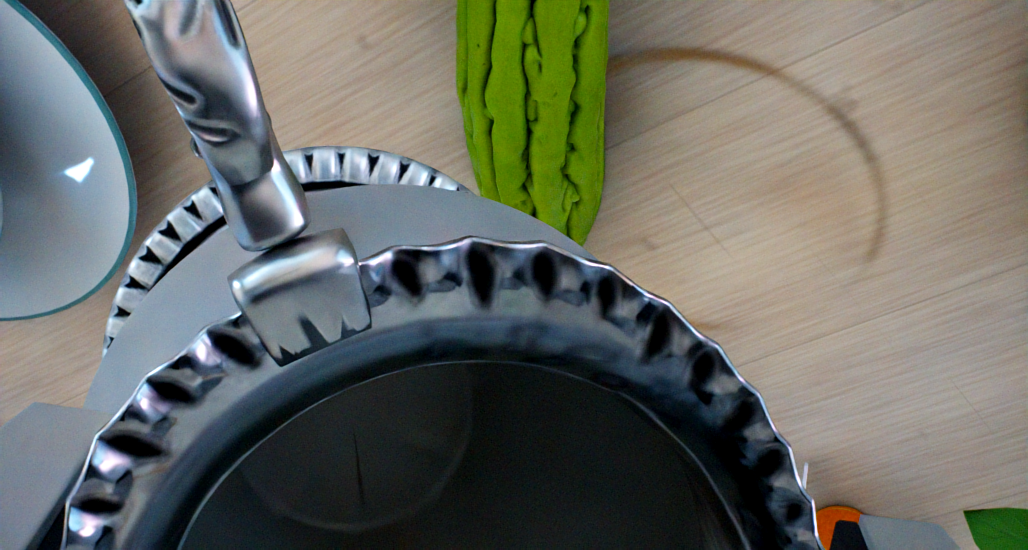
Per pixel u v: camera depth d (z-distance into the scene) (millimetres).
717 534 131
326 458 191
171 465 108
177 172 490
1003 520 298
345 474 192
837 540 136
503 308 110
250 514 186
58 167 481
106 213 483
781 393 498
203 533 179
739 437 116
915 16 393
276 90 458
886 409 493
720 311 480
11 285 519
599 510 180
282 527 189
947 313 460
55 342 564
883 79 409
